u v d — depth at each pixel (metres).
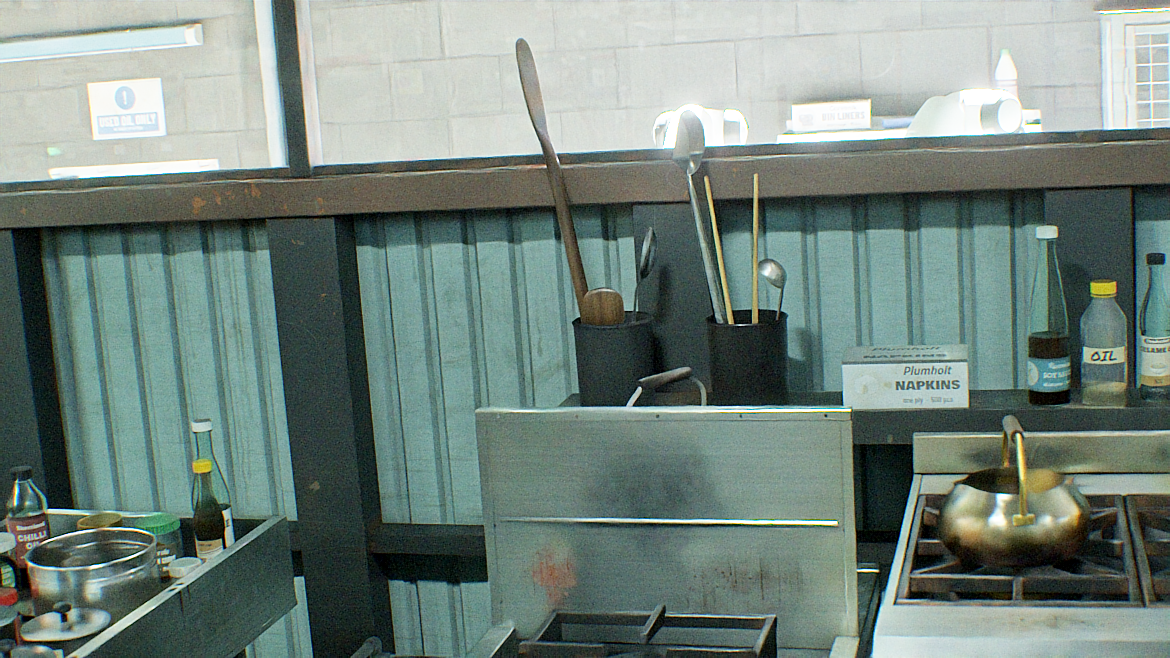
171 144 5.693
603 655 2.129
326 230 2.918
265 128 5.586
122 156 5.753
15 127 5.849
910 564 2.031
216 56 5.585
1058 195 2.574
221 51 5.576
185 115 5.657
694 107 3.624
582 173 2.761
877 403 2.554
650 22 5.168
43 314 3.191
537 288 2.929
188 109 5.650
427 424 3.036
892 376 2.541
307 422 3.000
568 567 2.348
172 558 2.730
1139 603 1.833
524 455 2.335
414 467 3.060
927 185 2.614
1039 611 1.845
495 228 2.929
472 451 3.022
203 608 2.472
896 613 1.877
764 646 2.132
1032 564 1.956
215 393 3.143
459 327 2.983
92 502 3.267
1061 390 2.495
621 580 2.333
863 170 2.637
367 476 3.031
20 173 5.879
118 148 5.751
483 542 2.974
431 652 3.125
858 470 2.836
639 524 2.310
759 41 5.089
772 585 2.274
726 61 5.128
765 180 2.682
